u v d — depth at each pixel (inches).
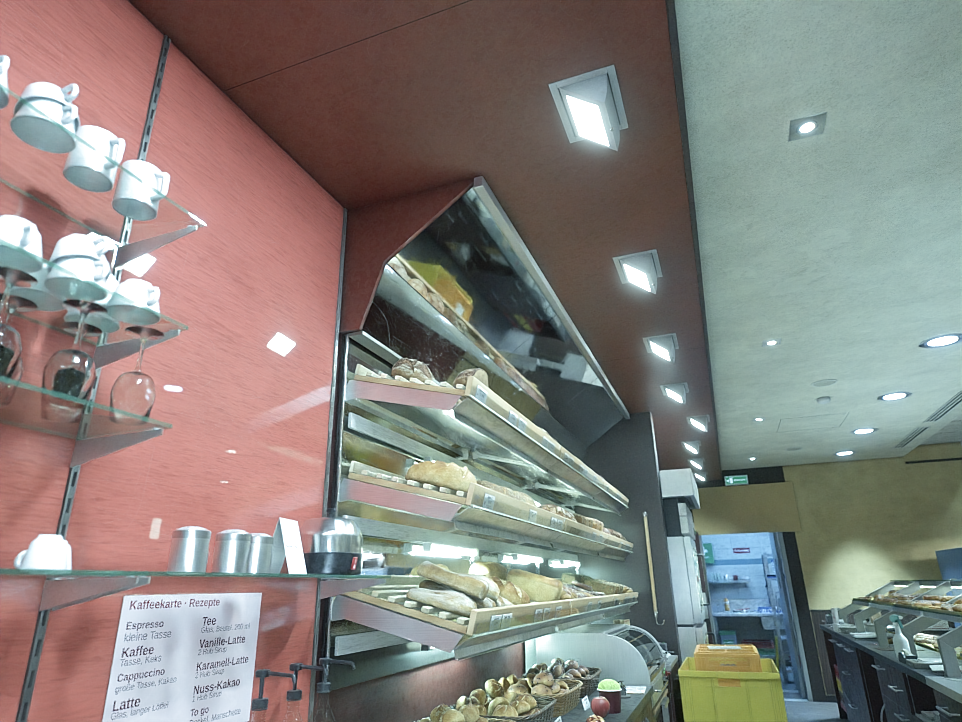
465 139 77.95
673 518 197.12
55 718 43.38
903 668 138.63
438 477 76.04
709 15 67.39
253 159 73.08
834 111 81.56
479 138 77.83
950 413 232.97
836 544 311.64
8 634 41.33
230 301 65.97
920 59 73.63
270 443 68.70
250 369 67.38
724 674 150.83
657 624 182.02
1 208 44.93
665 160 82.54
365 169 83.17
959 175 95.04
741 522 329.97
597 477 148.91
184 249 60.92
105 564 48.50
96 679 46.52
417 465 78.61
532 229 97.94
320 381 79.40
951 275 126.48
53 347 47.07
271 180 75.79
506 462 124.06
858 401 214.88
